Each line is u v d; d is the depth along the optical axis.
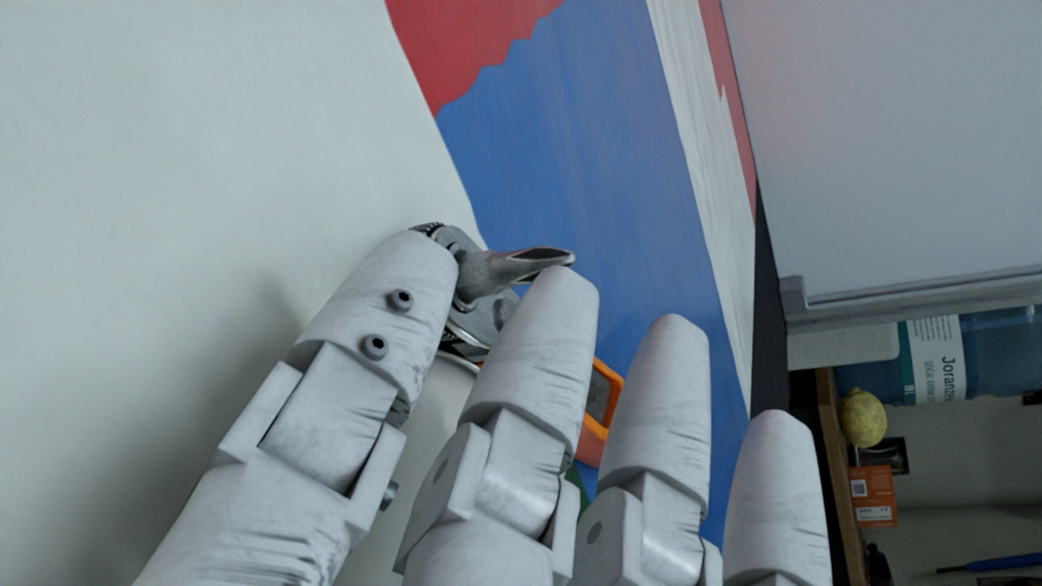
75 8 0.079
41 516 0.069
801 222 0.812
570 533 0.078
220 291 0.093
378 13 0.137
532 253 0.118
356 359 0.076
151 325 0.083
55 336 0.072
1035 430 1.641
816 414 1.169
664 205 0.341
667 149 0.363
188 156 0.091
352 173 0.122
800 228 0.816
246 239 0.098
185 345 0.087
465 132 0.163
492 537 0.070
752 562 0.094
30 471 0.068
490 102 0.178
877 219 0.789
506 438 0.083
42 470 0.069
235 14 0.102
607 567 0.081
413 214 0.138
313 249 0.111
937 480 1.781
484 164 0.170
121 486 0.077
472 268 0.120
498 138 0.179
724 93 0.626
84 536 0.072
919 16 0.676
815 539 0.098
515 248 0.179
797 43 0.716
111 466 0.076
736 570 0.095
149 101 0.087
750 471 0.106
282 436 0.067
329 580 0.061
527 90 0.201
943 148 0.733
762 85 0.745
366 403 0.074
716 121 0.552
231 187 0.097
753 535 0.097
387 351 0.076
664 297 0.314
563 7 0.242
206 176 0.093
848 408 1.223
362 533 0.063
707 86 0.535
